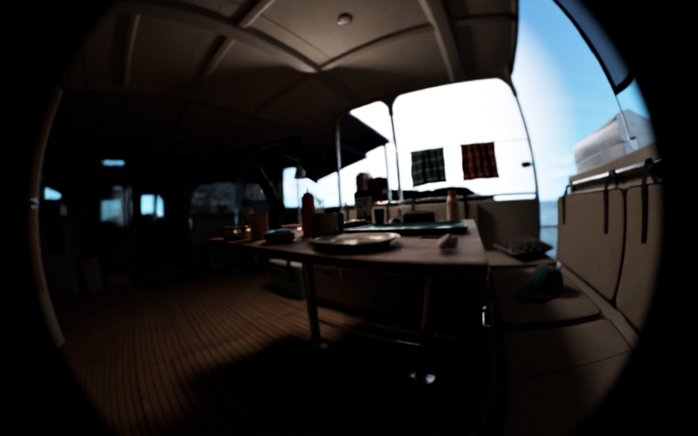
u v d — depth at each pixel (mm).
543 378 152
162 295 1545
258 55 1088
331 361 931
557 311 326
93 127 774
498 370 284
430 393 595
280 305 1714
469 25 732
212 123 1971
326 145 3451
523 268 771
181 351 779
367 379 765
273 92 1651
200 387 550
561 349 185
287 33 925
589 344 126
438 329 1126
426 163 1685
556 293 397
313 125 2569
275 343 1093
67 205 727
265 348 1024
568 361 139
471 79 1371
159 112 1317
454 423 383
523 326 365
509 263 907
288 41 1007
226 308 1545
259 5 608
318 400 628
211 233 3074
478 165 1417
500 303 527
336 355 988
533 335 295
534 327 341
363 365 882
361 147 3677
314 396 653
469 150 1452
